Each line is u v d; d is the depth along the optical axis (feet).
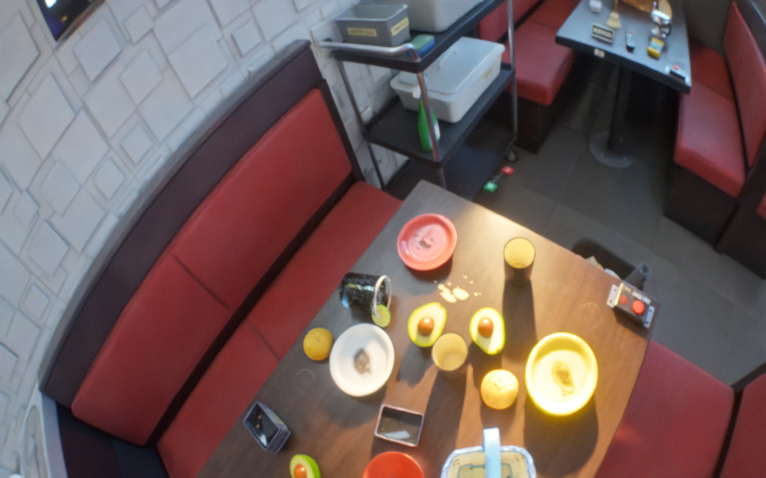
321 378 2.417
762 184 2.749
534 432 1.860
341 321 2.645
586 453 1.675
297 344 2.620
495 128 6.287
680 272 4.257
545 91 5.156
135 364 2.716
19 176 1.470
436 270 2.691
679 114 4.222
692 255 4.313
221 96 3.269
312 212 4.301
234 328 4.053
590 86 7.174
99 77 1.999
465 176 5.794
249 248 3.653
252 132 3.284
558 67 5.378
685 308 3.936
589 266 2.359
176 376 3.245
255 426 2.119
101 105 2.112
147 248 2.681
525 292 2.400
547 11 6.767
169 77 2.649
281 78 3.301
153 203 2.616
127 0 1.888
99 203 2.433
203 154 2.907
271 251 3.947
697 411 2.095
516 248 2.420
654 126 6.018
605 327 2.078
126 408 2.669
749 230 3.384
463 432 1.985
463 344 2.116
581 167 5.923
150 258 2.738
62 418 1.871
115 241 2.364
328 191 4.385
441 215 2.970
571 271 2.382
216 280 3.400
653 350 2.625
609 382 1.870
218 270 3.384
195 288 3.197
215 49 2.913
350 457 2.045
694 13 4.838
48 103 1.556
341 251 4.233
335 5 3.913
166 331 2.998
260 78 3.111
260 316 4.004
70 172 2.014
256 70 3.436
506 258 2.445
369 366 2.322
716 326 3.559
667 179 5.233
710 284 3.935
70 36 1.529
